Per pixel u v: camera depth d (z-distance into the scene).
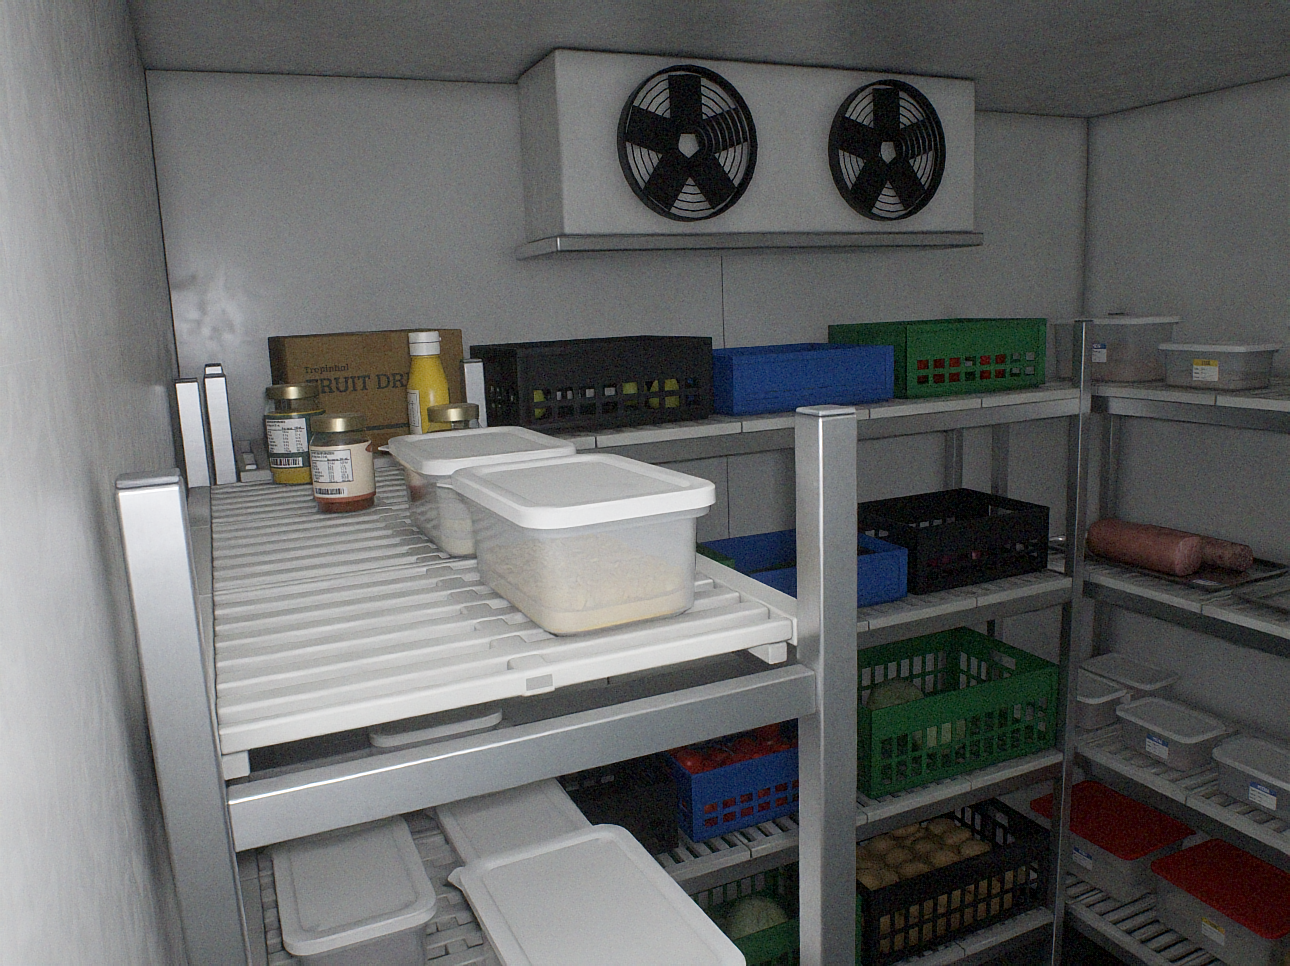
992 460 2.554
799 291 2.376
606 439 1.727
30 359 0.351
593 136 1.796
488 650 0.659
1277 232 2.233
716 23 1.639
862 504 2.441
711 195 1.897
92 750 0.381
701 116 1.863
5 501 0.285
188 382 1.353
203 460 1.376
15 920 0.235
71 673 0.358
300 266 1.900
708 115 1.884
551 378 1.744
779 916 2.278
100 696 0.419
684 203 1.891
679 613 0.745
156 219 1.611
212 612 0.776
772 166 1.958
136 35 1.530
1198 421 1.996
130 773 0.482
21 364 0.334
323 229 1.907
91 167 0.642
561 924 0.836
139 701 0.561
